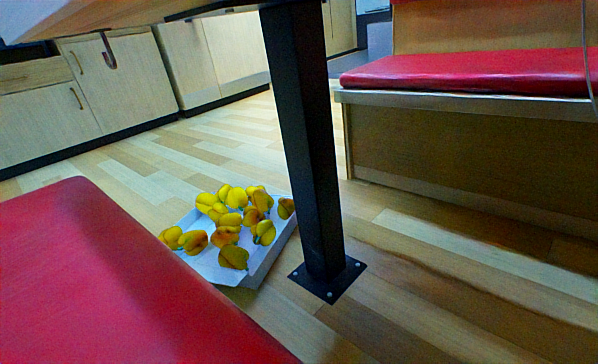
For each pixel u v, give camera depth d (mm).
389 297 720
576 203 757
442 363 574
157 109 2367
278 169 1430
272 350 200
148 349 208
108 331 227
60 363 210
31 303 272
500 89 728
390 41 2119
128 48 2126
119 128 2208
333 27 4265
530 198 824
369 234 928
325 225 689
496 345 588
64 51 1883
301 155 610
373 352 612
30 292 286
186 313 232
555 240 797
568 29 887
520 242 809
